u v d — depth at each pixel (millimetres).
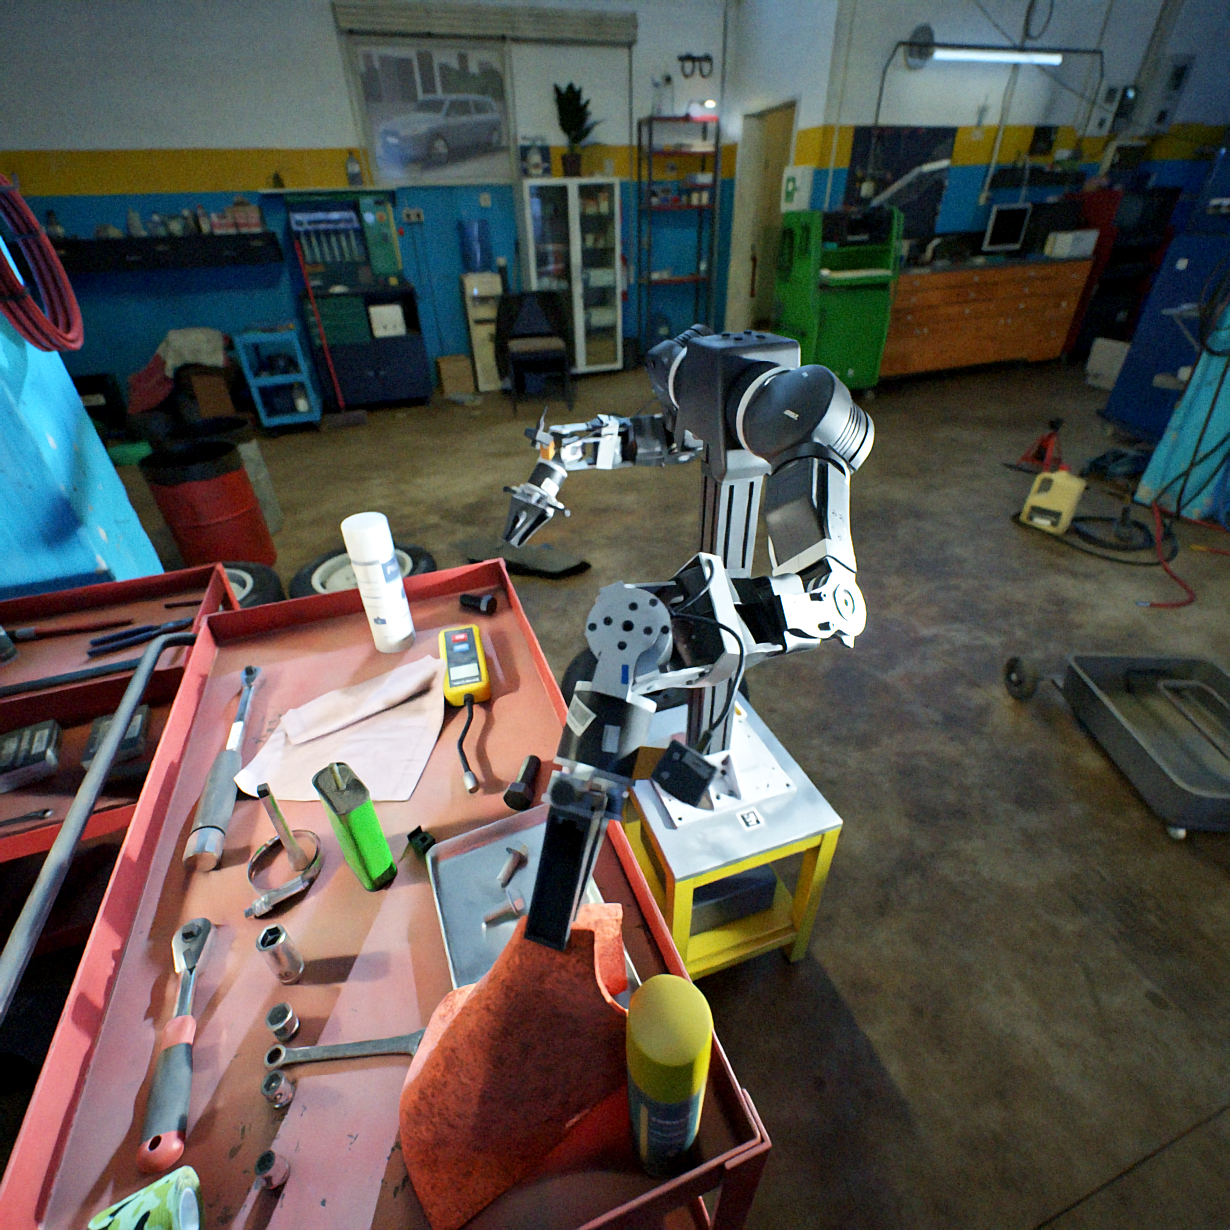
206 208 4683
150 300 4847
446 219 5238
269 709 870
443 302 5549
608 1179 436
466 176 5117
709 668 430
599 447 1074
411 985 550
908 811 1620
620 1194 429
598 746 376
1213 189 3264
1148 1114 1072
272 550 2922
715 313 6461
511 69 4790
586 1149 450
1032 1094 1102
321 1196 433
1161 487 3083
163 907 622
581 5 4824
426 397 5246
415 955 573
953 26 4530
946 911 1389
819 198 4838
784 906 1258
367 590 913
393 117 4769
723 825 1051
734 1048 1177
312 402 4552
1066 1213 972
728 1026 1209
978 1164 1024
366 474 3914
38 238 1307
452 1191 420
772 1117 1086
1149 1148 1034
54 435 1356
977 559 2734
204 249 4557
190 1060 494
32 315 1205
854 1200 992
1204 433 2659
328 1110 475
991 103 4918
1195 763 1621
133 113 4300
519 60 4866
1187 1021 1190
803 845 1052
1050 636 2240
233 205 4663
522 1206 425
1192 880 1432
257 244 4646
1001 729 1858
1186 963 1279
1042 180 5210
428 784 745
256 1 4228
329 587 2439
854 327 4567
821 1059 1157
